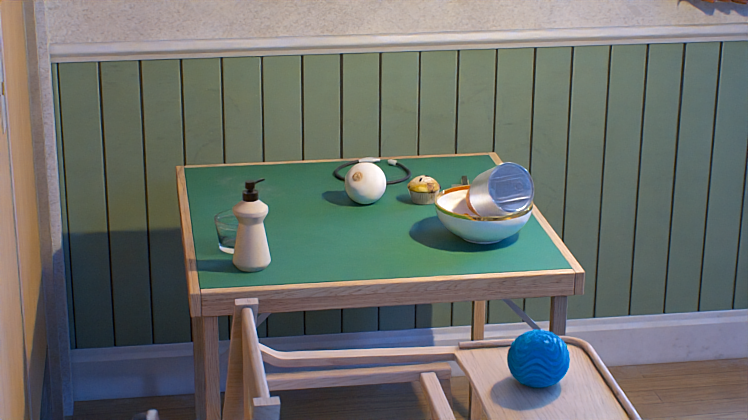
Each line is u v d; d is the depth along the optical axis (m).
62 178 3.757
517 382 2.329
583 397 2.284
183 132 3.768
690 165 4.014
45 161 3.611
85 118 3.716
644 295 4.123
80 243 3.822
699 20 3.886
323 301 2.892
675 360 4.190
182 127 3.763
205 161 3.801
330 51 3.747
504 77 3.849
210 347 2.914
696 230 4.081
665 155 3.993
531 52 3.838
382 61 3.784
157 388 3.974
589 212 4.013
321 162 3.576
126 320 3.912
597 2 3.827
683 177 4.022
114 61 3.680
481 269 2.963
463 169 3.535
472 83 3.841
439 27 3.784
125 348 3.933
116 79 3.696
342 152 3.851
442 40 3.767
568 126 3.923
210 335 2.906
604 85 3.899
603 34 3.828
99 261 3.846
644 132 3.961
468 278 2.924
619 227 4.042
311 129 3.816
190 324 3.945
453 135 3.880
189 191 3.378
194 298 2.849
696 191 4.042
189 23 3.683
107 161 3.762
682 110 3.957
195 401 3.707
